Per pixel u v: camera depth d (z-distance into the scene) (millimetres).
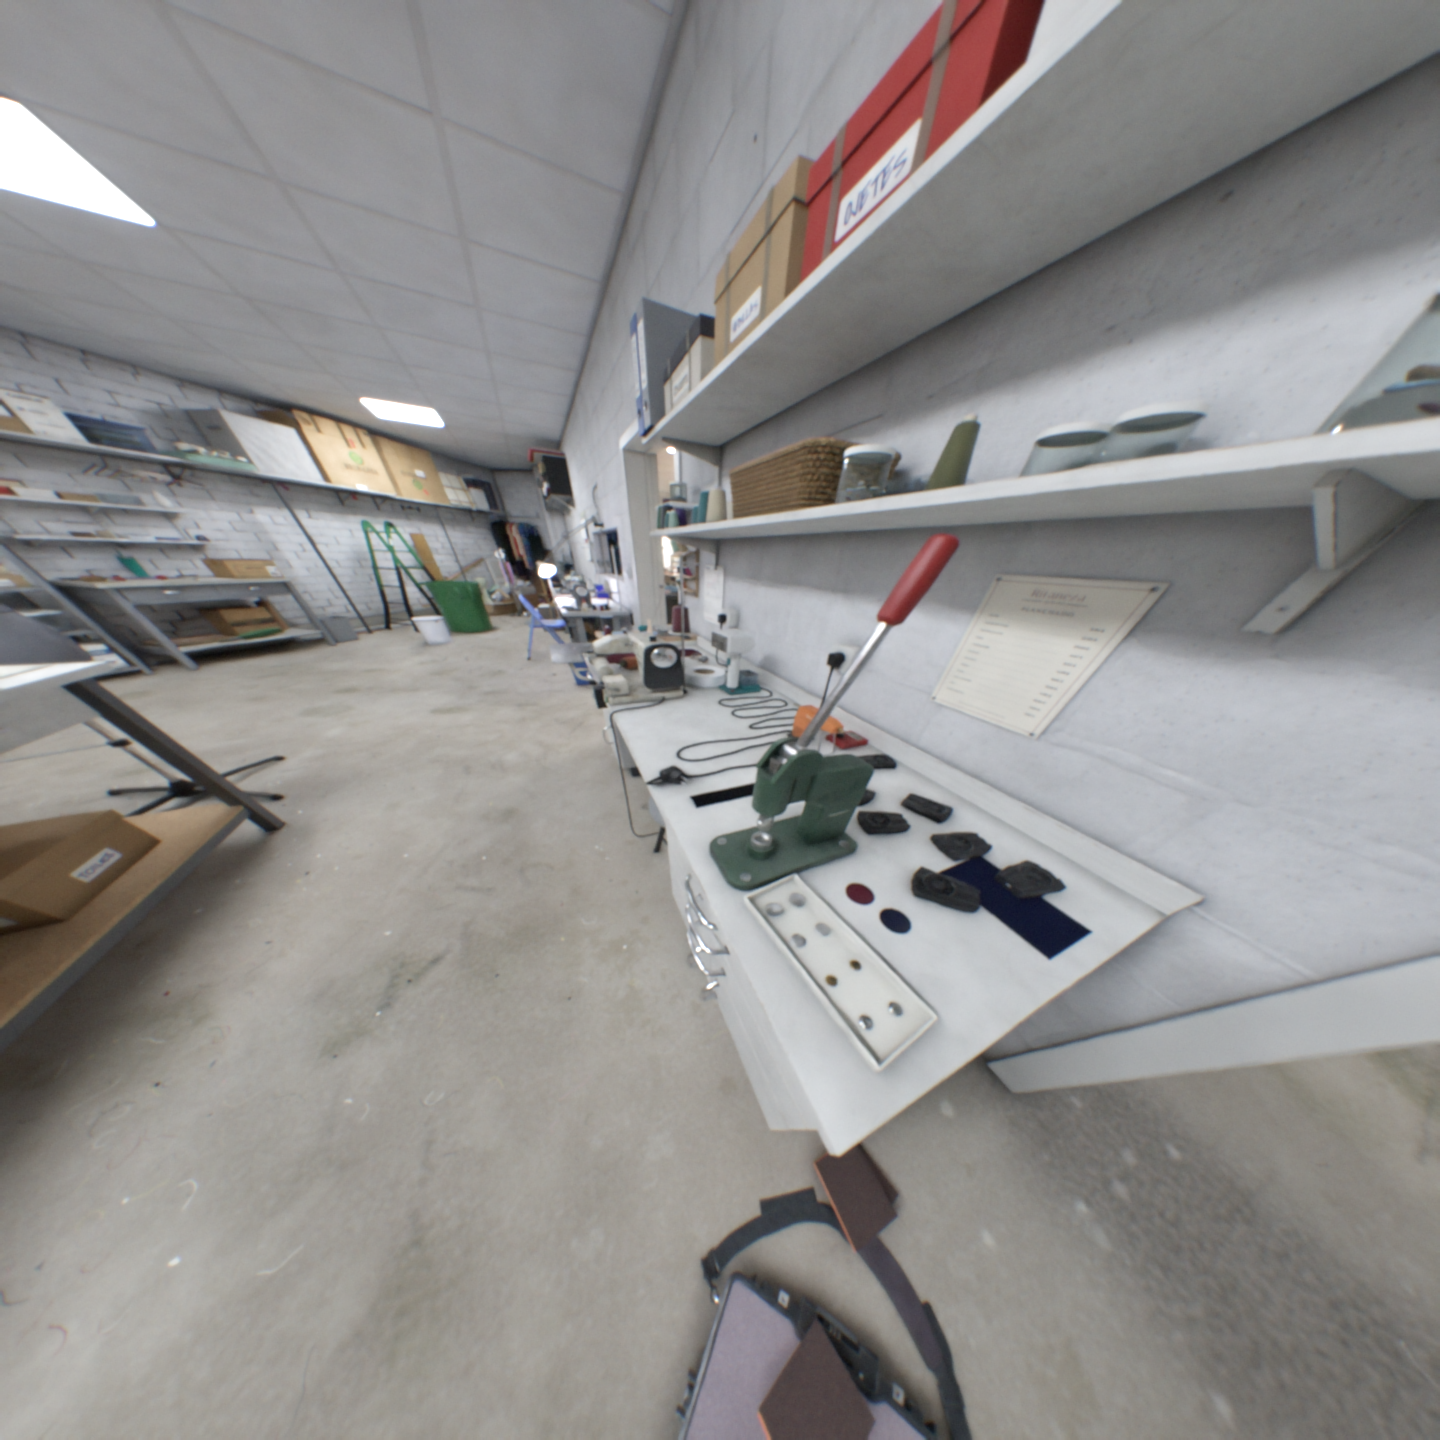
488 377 2832
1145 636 461
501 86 1041
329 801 1632
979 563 611
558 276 1753
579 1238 621
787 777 409
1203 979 495
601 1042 871
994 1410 508
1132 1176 712
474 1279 583
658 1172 692
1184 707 447
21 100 1129
